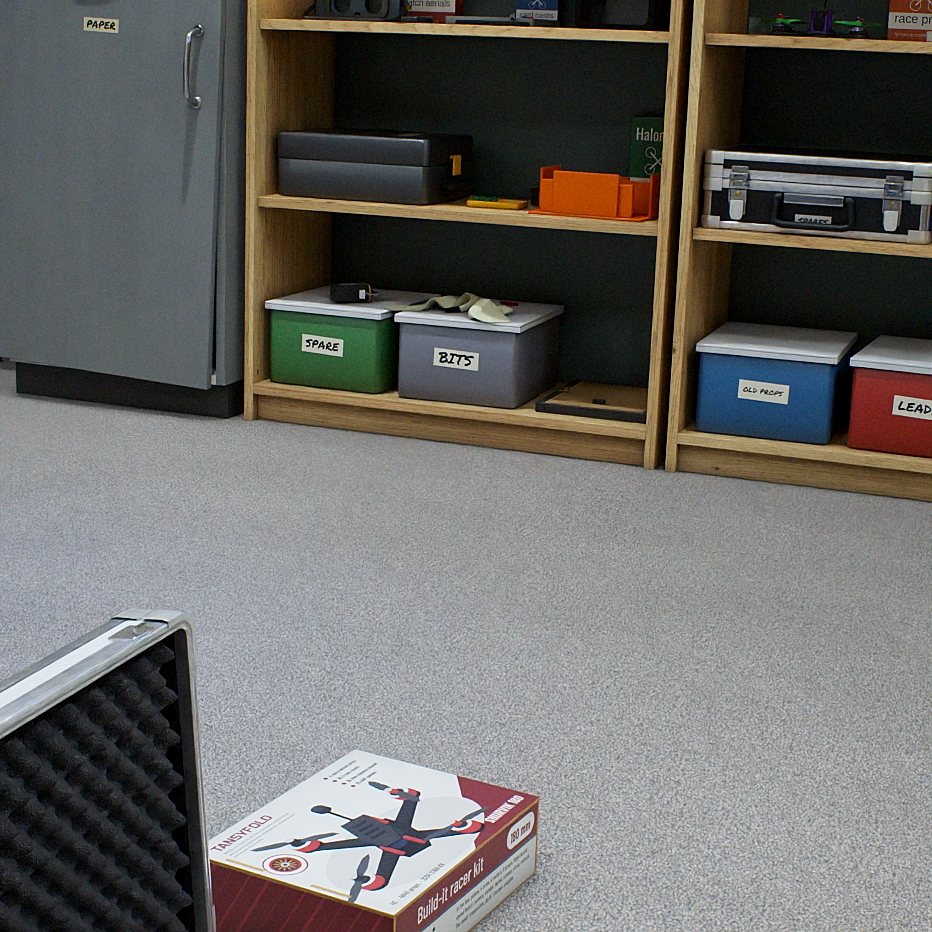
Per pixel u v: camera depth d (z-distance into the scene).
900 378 2.843
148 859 1.152
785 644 2.139
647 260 3.269
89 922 1.093
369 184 3.140
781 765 1.774
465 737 1.818
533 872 1.520
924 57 3.010
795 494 2.871
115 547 2.439
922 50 2.705
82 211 3.243
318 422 3.243
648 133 3.171
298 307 3.215
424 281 3.444
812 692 1.981
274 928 1.353
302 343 3.232
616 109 3.230
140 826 1.141
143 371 3.266
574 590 2.323
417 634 2.129
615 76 3.218
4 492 2.705
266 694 1.916
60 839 1.052
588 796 1.685
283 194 3.209
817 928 1.442
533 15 3.203
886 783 1.738
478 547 2.505
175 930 1.188
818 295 3.164
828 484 2.912
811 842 1.601
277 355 3.258
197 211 3.153
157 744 1.173
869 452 2.881
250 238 3.193
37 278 3.310
